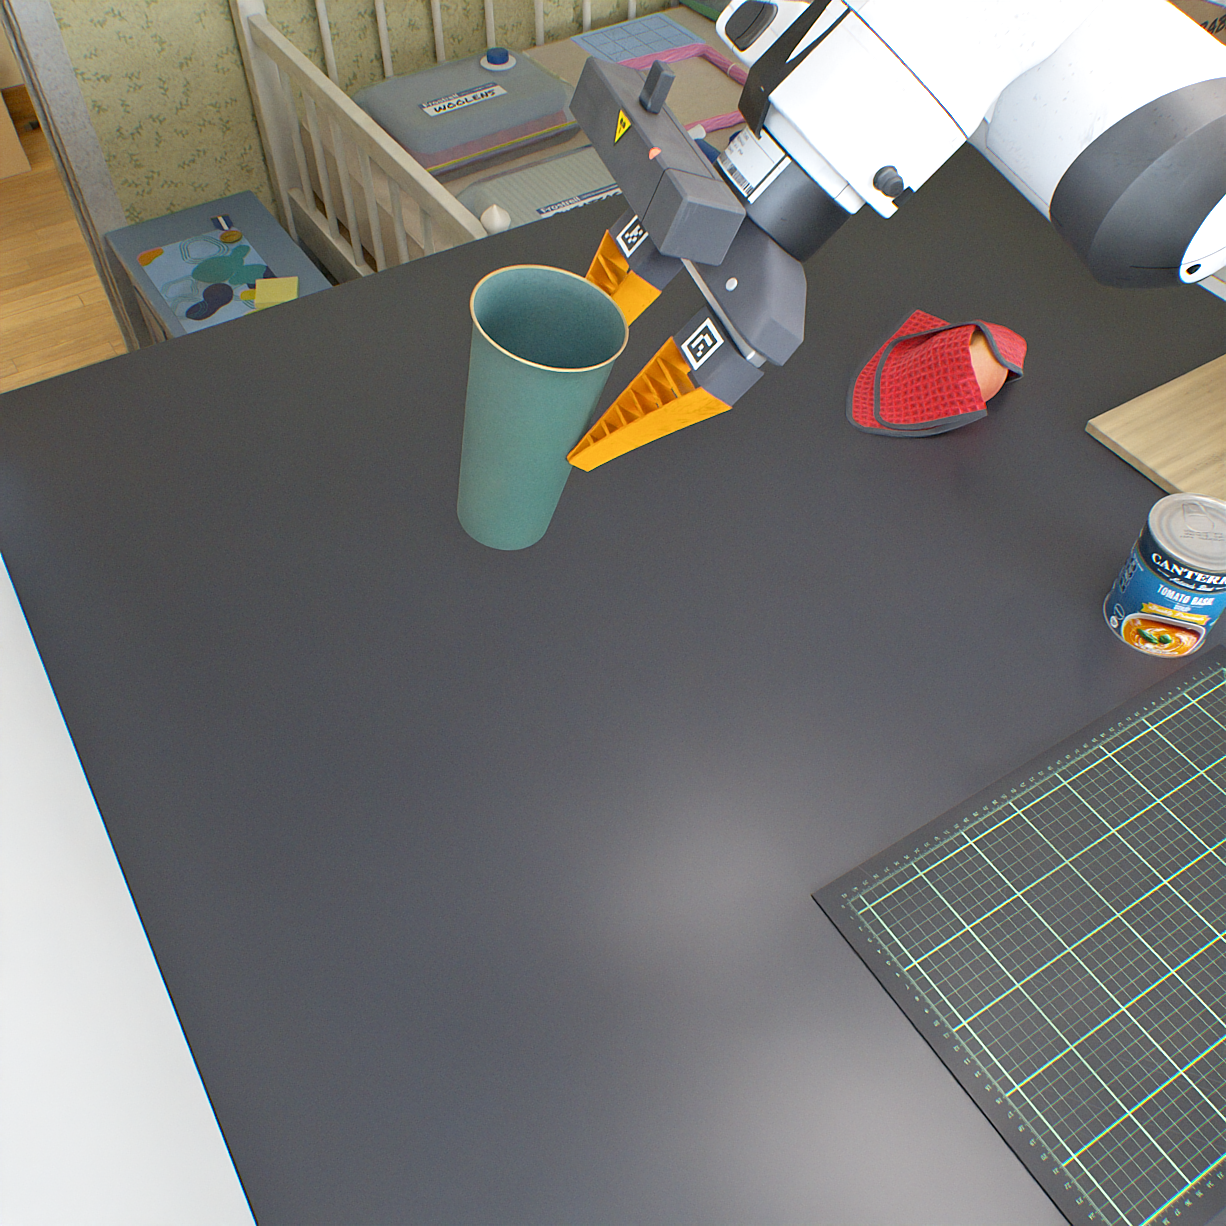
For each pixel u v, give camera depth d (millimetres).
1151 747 929
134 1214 424
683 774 913
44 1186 337
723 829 882
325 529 1085
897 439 1172
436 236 1984
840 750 929
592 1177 722
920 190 1483
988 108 498
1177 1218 707
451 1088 757
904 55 461
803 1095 755
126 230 2270
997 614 1023
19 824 552
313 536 1079
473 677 974
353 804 894
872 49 464
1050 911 837
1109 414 1177
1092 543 1080
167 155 2265
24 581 1041
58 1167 359
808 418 1193
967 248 1398
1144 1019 786
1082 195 499
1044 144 511
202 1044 774
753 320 500
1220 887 850
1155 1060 768
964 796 902
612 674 977
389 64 2339
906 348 1218
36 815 610
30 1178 328
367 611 1020
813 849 871
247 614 1017
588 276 598
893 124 474
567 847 871
